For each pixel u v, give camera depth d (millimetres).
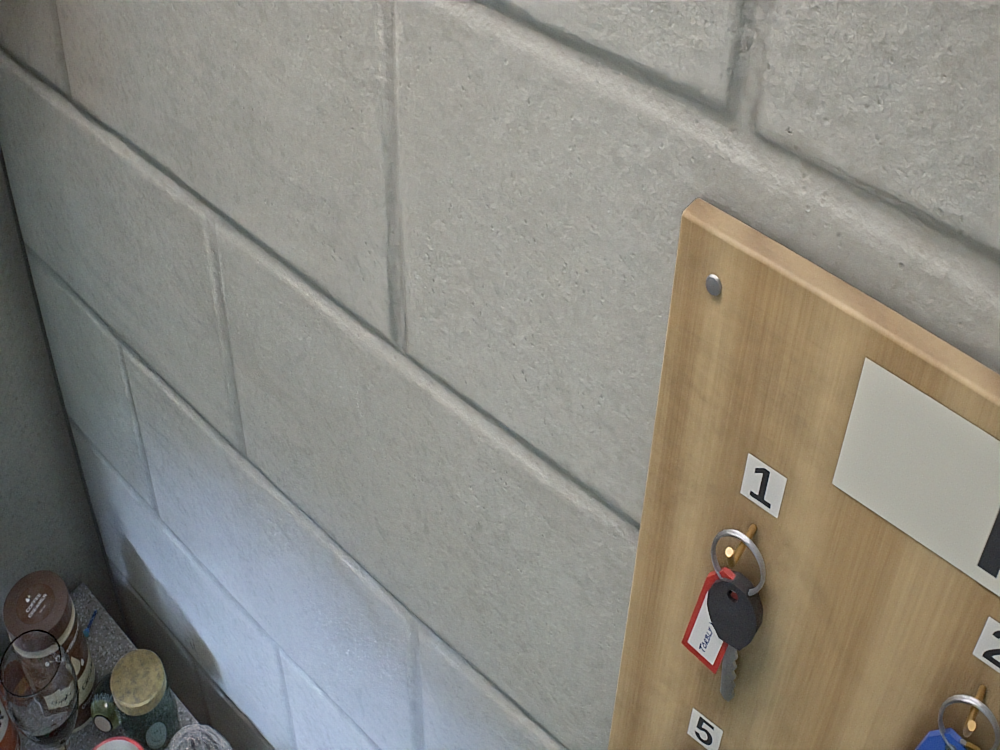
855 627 438
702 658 496
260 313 719
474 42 473
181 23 636
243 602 987
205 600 1070
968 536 378
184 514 1001
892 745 451
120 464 1083
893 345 368
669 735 566
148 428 973
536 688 676
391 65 522
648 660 549
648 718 572
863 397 386
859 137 363
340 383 683
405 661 792
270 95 601
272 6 564
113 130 768
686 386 448
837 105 363
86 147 812
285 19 561
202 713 1277
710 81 396
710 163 413
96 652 1199
